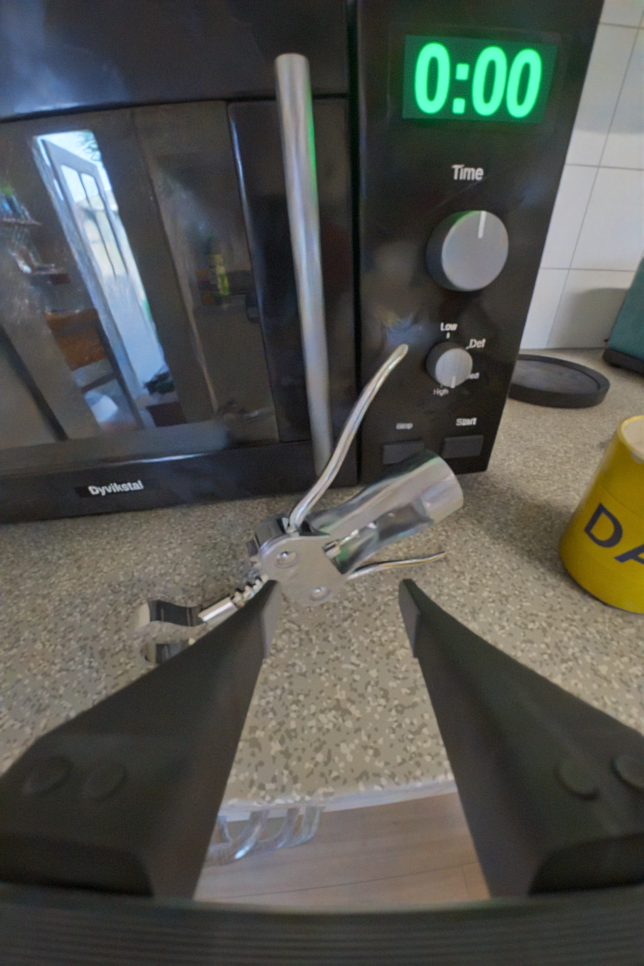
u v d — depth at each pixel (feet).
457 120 0.413
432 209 0.485
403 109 0.401
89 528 0.833
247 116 0.391
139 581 0.689
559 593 0.616
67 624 0.604
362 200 0.471
